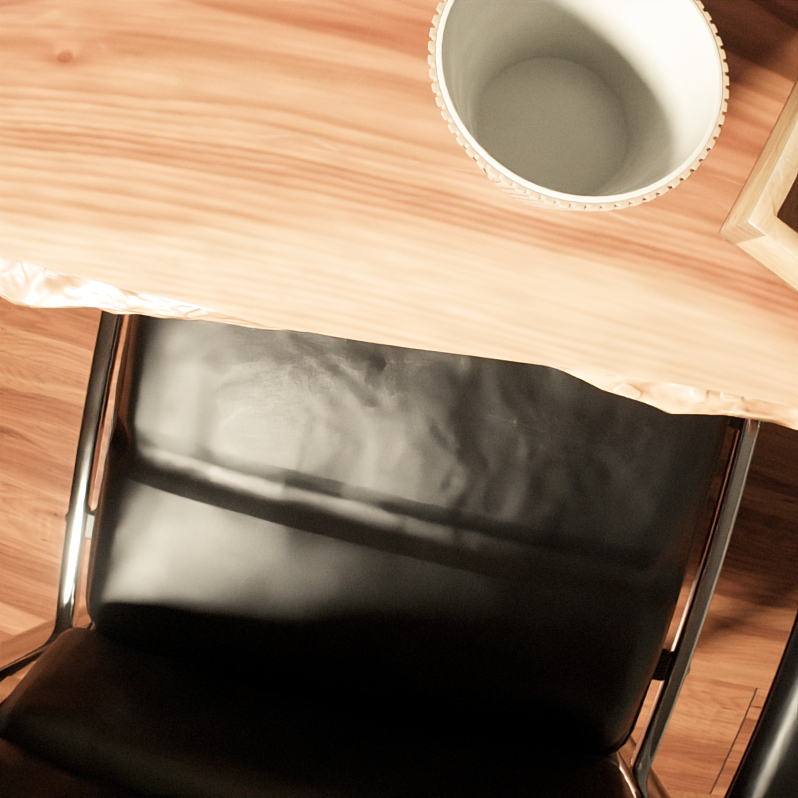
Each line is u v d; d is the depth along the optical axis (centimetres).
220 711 59.2
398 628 65.8
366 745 59.3
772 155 33.0
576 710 66.3
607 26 31.7
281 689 69.2
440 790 55.7
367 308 38.6
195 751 54.6
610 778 59.4
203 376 65.2
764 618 114.8
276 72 37.8
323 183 38.2
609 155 36.7
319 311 38.8
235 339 64.3
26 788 46.7
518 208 37.7
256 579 66.3
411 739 61.1
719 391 37.7
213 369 64.9
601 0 29.9
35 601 123.4
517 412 63.4
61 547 122.0
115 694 57.6
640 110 34.3
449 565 65.3
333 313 38.8
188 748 54.7
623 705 66.3
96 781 50.4
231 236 38.8
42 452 120.7
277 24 37.6
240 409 64.9
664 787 74.3
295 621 66.2
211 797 52.2
